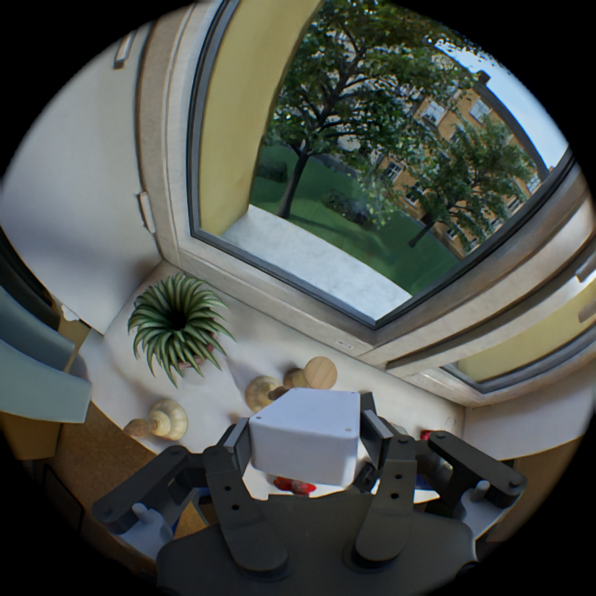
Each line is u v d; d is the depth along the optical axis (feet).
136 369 0.922
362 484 0.895
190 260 1.061
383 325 1.070
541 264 0.259
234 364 1.173
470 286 0.553
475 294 0.537
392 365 1.282
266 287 1.063
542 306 0.335
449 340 0.885
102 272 0.753
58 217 0.310
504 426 0.939
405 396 1.456
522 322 0.457
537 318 0.383
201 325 0.731
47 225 0.262
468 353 0.792
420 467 0.173
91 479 1.145
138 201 0.785
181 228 0.916
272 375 1.220
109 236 0.699
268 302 1.121
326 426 0.292
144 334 0.627
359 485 0.896
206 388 1.044
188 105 0.382
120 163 0.500
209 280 1.170
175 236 0.938
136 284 1.139
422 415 1.413
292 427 0.291
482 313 0.566
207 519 1.487
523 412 0.773
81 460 1.262
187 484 0.171
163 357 0.669
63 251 0.415
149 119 0.354
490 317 0.626
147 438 0.754
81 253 0.542
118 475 1.621
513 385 0.953
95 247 0.628
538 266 0.274
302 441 0.272
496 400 1.116
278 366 1.261
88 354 0.795
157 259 1.274
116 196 0.606
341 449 0.249
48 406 0.258
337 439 0.255
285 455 0.276
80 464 1.182
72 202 0.353
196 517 1.817
